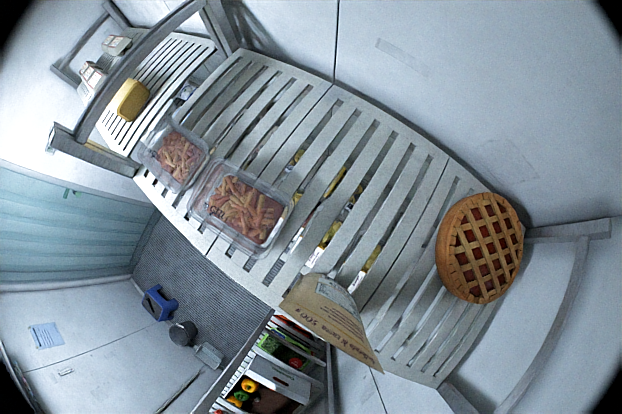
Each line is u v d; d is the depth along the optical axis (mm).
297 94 417
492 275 295
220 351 1693
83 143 235
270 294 355
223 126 412
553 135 176
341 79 441
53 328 487
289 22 339
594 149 108
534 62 125
